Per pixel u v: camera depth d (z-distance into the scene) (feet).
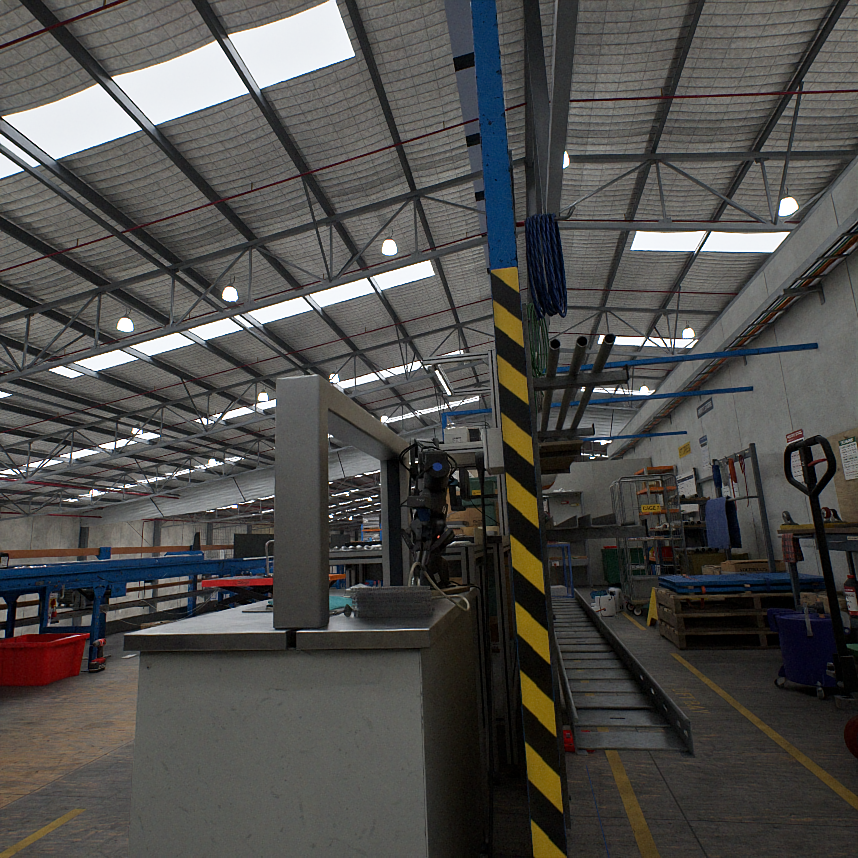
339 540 44.619
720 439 20.860
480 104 3.373
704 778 6.534
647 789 6.320
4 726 9.812
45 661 12.880
